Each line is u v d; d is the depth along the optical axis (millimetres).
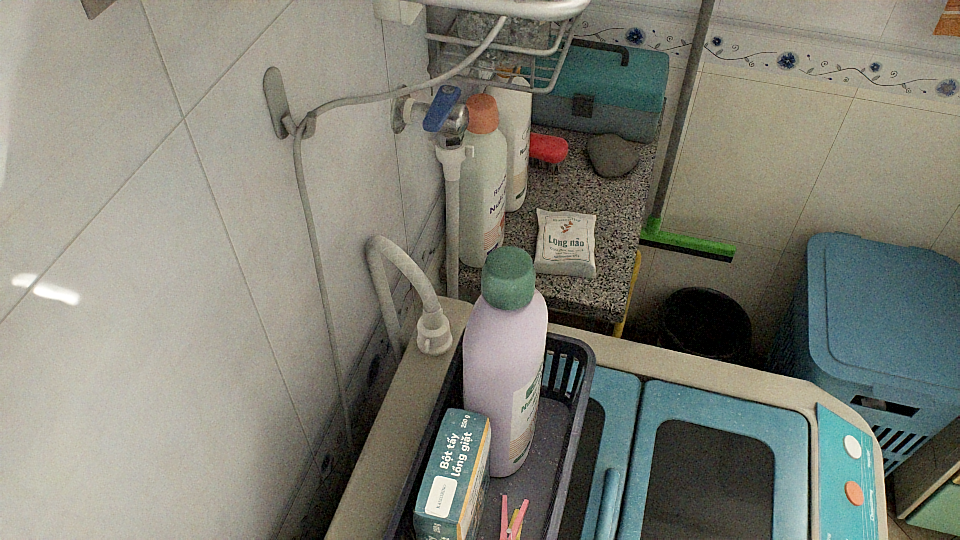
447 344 807
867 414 1443
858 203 1580
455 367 697
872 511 753
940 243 1593
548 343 727
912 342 1404
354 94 674
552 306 1115
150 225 424
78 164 358
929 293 1487
